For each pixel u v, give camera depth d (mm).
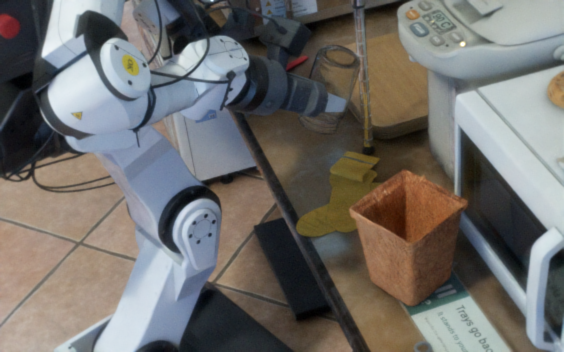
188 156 2936
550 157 1369
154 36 2801
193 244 1958
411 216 1602
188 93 1361
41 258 2856
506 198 1471
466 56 1538
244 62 1442
